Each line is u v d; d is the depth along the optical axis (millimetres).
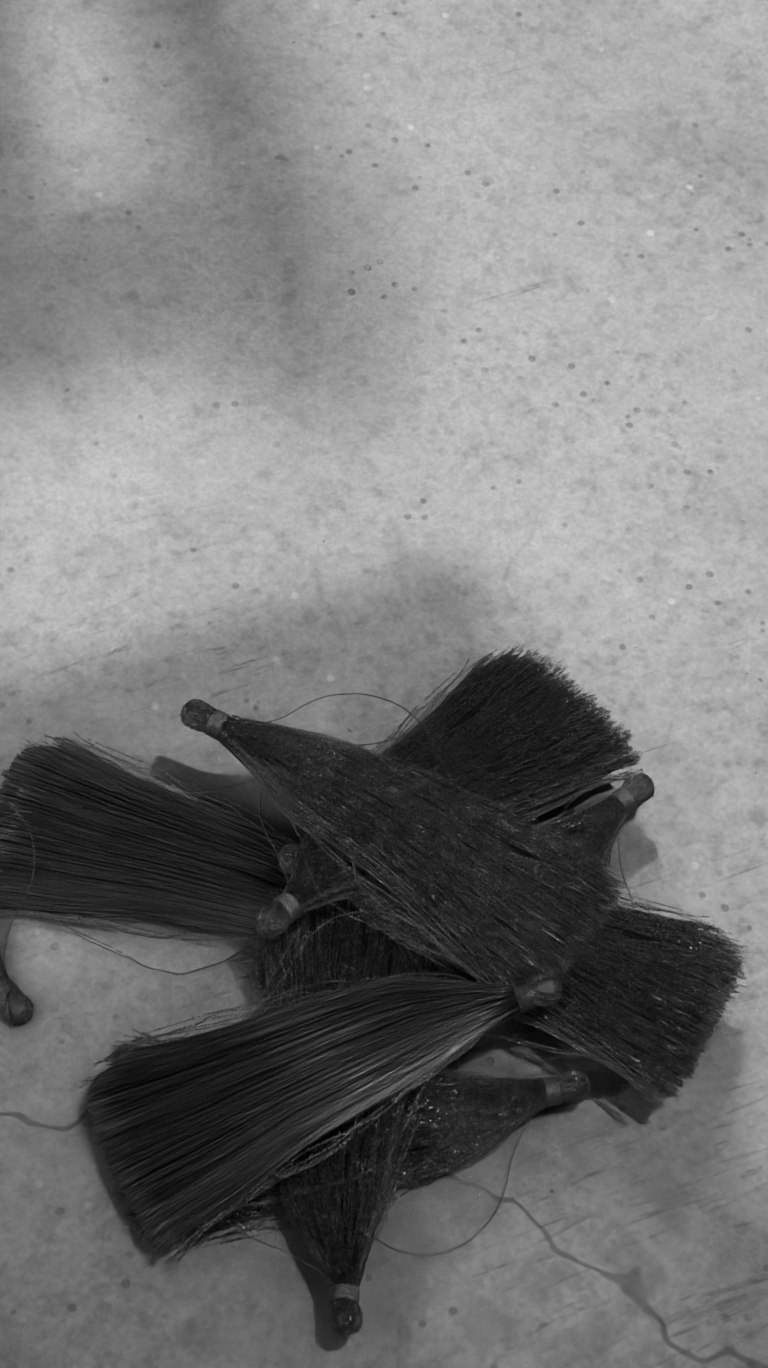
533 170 1277
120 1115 1041
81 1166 1050
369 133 1281
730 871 1123
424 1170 1048
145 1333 1023
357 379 1219
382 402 1214
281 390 1214
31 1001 1071
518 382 1223
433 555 1181
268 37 1302
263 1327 1027
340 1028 1043
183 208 1255
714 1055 1086
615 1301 1040
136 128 1274
